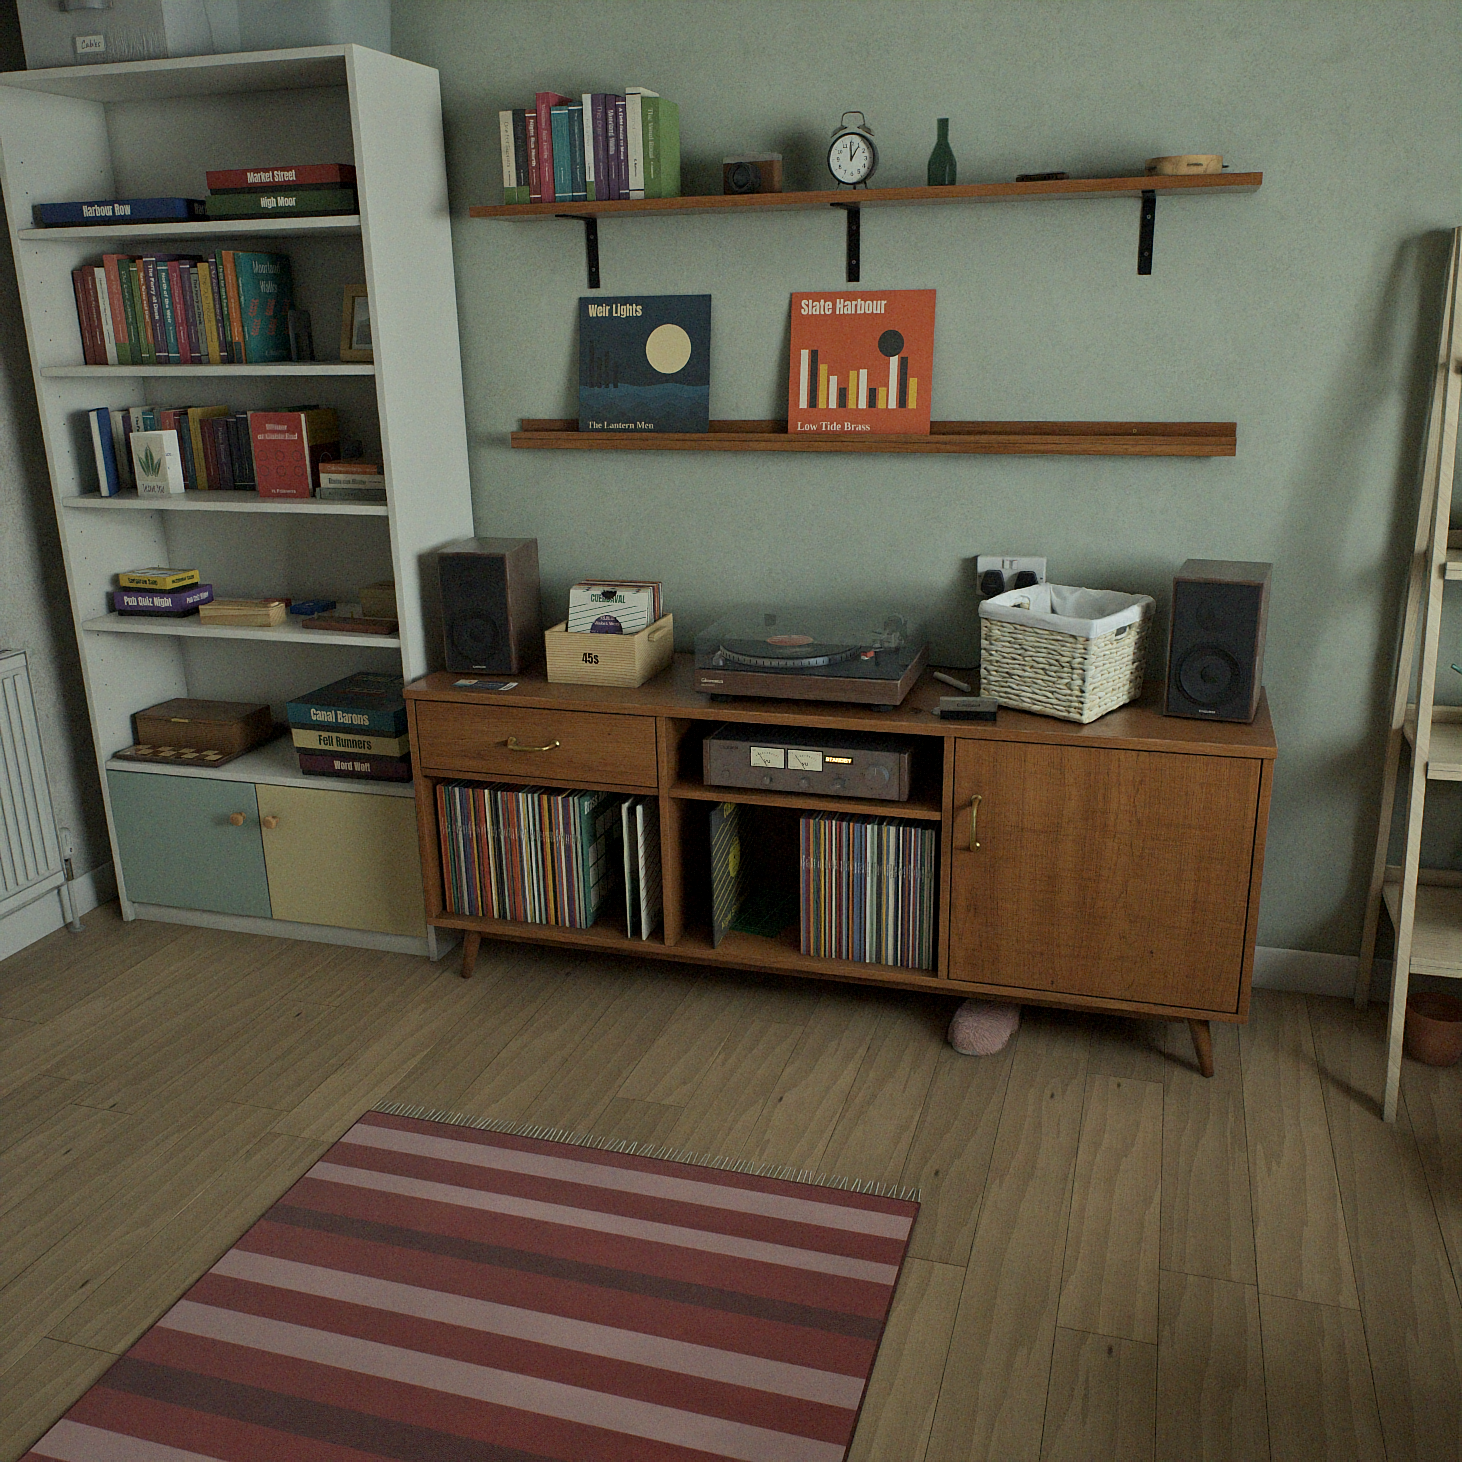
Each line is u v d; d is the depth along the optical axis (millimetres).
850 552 3139
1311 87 2614
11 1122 2716
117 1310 2196
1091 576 2997
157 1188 2501
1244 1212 2377
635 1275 2243
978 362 2937
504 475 3335
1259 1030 2964
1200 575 2624
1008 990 2816
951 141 2826
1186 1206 2395
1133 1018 3023
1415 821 2581
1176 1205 2398
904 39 2796
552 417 3256
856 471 3081
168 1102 2774
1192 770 2576
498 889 3158
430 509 3169
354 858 3337
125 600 3411
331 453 3352
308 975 3295
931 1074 2820
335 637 3172
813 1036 2975
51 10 2969
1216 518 2887
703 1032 3001
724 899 3048
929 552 3086
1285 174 2668
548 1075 2845
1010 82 2762
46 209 3110
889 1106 2711
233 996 3201
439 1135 2634
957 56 2777
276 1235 2357
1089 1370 2033
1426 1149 2541
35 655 3449
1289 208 2683
